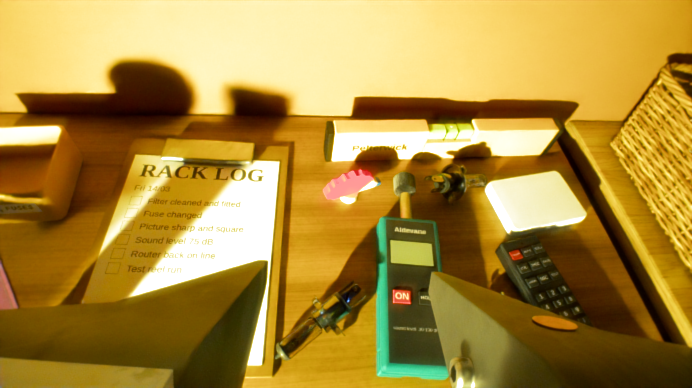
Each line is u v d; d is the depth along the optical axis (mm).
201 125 482
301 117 512
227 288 71
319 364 339
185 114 493
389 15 413
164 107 480
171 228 391
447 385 342
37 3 361
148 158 437
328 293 378
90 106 466
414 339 335
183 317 54
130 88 452
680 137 439
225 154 444
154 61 427
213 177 433
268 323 350
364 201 446
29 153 414
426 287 365
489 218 455
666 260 452
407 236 395
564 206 459
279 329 352
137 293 349
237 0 382
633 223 478
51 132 396
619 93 548
